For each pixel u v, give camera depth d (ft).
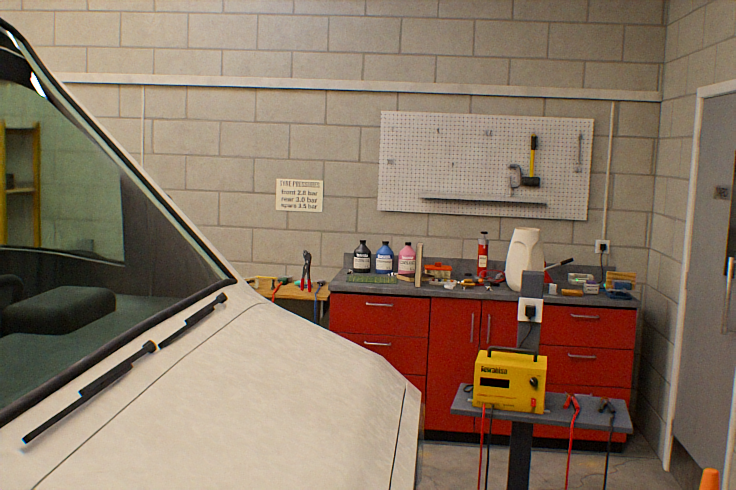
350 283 14.629
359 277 15.284
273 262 16.633
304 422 4.822
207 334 5.607
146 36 16.311
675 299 13.939
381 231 16.327
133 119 16.554
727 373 11.268
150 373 4.556
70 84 16.597
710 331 12.072
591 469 13.760
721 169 11.949
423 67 15.843
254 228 16.588
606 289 14.161
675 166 14.330
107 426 3.806
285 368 5.634
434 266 15.796
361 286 14.381
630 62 15.439
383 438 5.323
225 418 4.437
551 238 16.003
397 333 14.467
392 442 5.394
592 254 15.964
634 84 15.477
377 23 15.823
